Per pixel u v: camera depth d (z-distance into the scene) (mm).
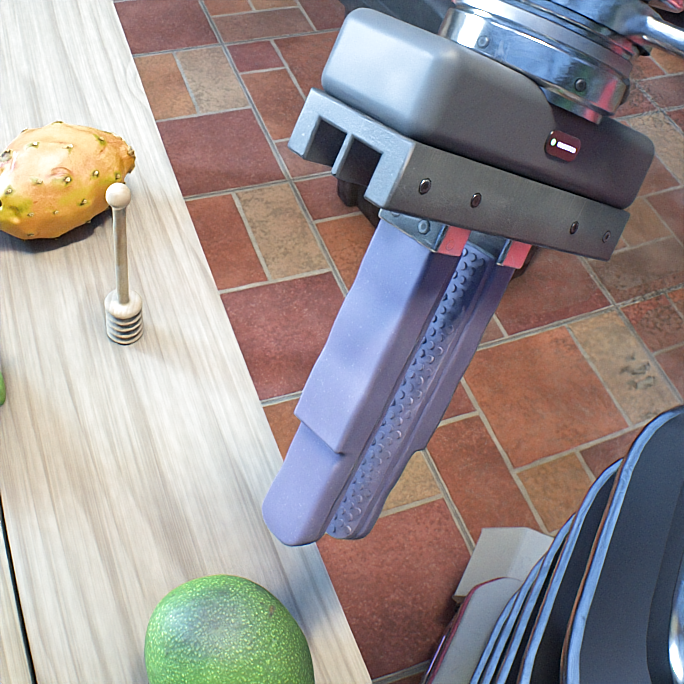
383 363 285
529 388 1392
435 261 281
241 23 2129
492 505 1228
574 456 1295
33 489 425
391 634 1073
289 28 2127
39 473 432
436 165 250
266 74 1984
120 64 698
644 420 1348
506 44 268
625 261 1618
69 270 537
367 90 258
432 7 1285
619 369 1426
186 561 403
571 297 1545
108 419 461
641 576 540
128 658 363
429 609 1102
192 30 2094
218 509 425
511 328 1486
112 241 558
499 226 276
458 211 262
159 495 429
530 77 267
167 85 1930
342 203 1694
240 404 474
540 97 266
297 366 1405
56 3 758
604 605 541
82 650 363
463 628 876
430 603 1109
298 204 1686
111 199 435
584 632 533
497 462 1285
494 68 252
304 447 305
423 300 285
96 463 440
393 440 311
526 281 1569
